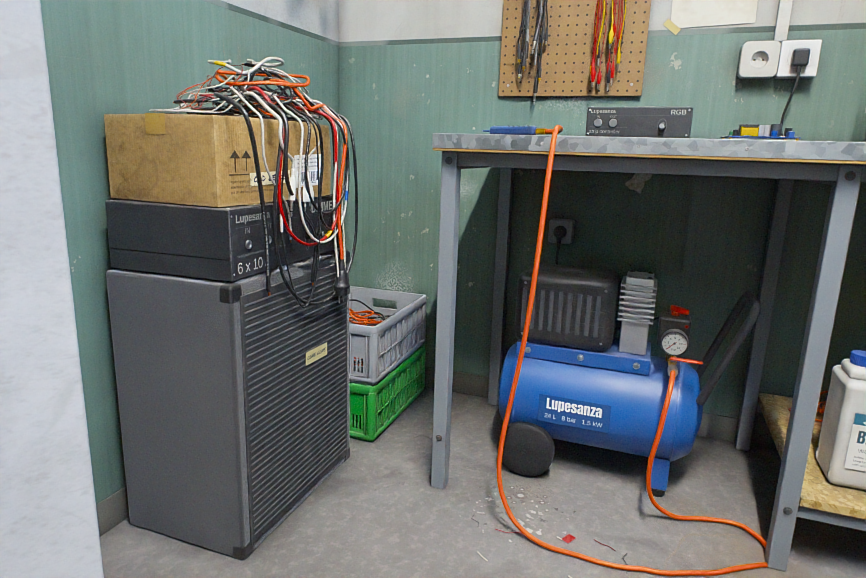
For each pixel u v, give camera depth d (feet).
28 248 1.084
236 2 4.708
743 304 4.639
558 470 5.011
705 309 5.459
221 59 4.613
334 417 4.732
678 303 5.533
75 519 1.227
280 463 4.064
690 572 3.791
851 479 3.820
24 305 1.097
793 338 5.247
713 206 5.263
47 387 1.147
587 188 5.618
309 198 3.918
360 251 6.627
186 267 3.525
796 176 3.409
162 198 3.526
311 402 4.363
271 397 3.873
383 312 6.484
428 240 6.307
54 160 1.084
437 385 4.505
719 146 3.416
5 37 1.005
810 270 5.094
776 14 4.819
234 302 3.433
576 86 5.422
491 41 5.661
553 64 5.455
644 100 5.291
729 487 4.833
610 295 4.500
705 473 5.035
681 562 3.925
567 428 4.724
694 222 5.345
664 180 5.364
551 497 4.617
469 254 6.174
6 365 1.097
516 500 4.564
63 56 3.407
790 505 3.769
